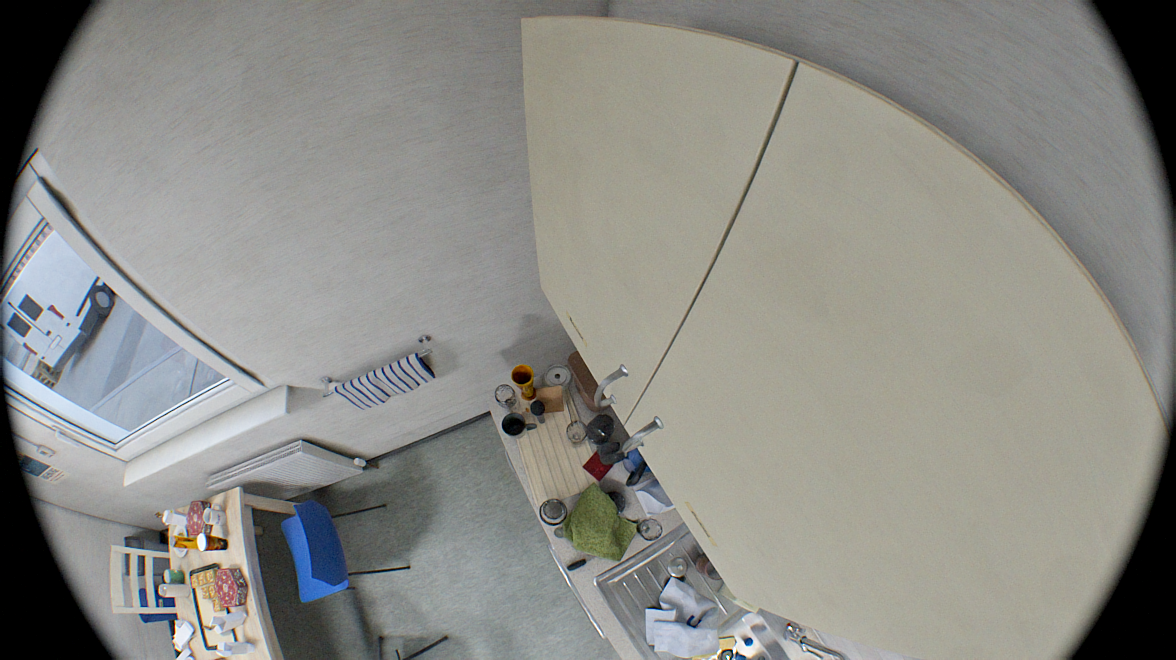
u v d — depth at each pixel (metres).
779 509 0.213
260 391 0.757
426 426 1.616
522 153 0.745
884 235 0.093
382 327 0.923
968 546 0.060
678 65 0.149
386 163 0.570
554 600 1.251
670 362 0.310
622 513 0.865
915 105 0.183
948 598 0.062
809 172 0.115
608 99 0.225
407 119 0.524
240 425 0.677
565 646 1.081
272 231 0.492
